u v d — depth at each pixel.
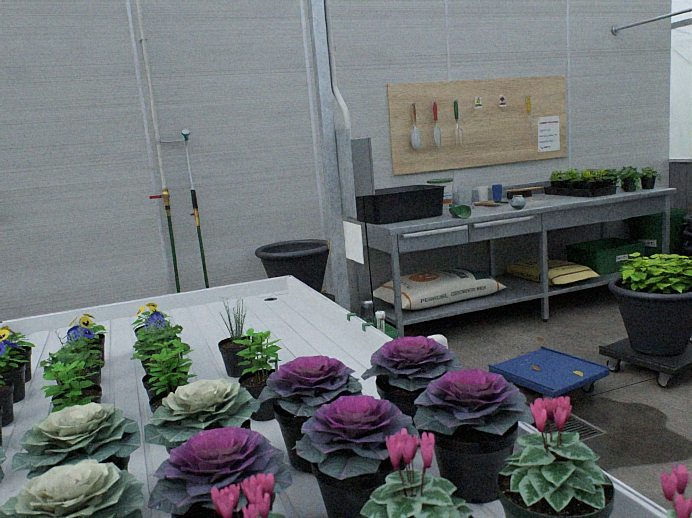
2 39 3.535
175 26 3.861
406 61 4.463
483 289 4.315
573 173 4.687
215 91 4.008
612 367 3.397
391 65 4.426
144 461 1.328
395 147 4.511
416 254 4.732
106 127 3.803
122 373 1.893
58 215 3.779
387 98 4.453
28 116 3.640
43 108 3.663
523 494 0.844
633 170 4.897
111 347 2.187
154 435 1.123
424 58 4.511
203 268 4.036
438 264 4.817
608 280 4.532
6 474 1.323
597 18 5.017
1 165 3.627
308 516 1.080
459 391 1.064
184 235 4.073
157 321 1.845
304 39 4.166
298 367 1.243
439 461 1.093
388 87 4.420
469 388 1.065
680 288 3.032
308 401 1.164
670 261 3.248
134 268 3.989
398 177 4.579
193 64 3.933
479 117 4.730
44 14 3.592
